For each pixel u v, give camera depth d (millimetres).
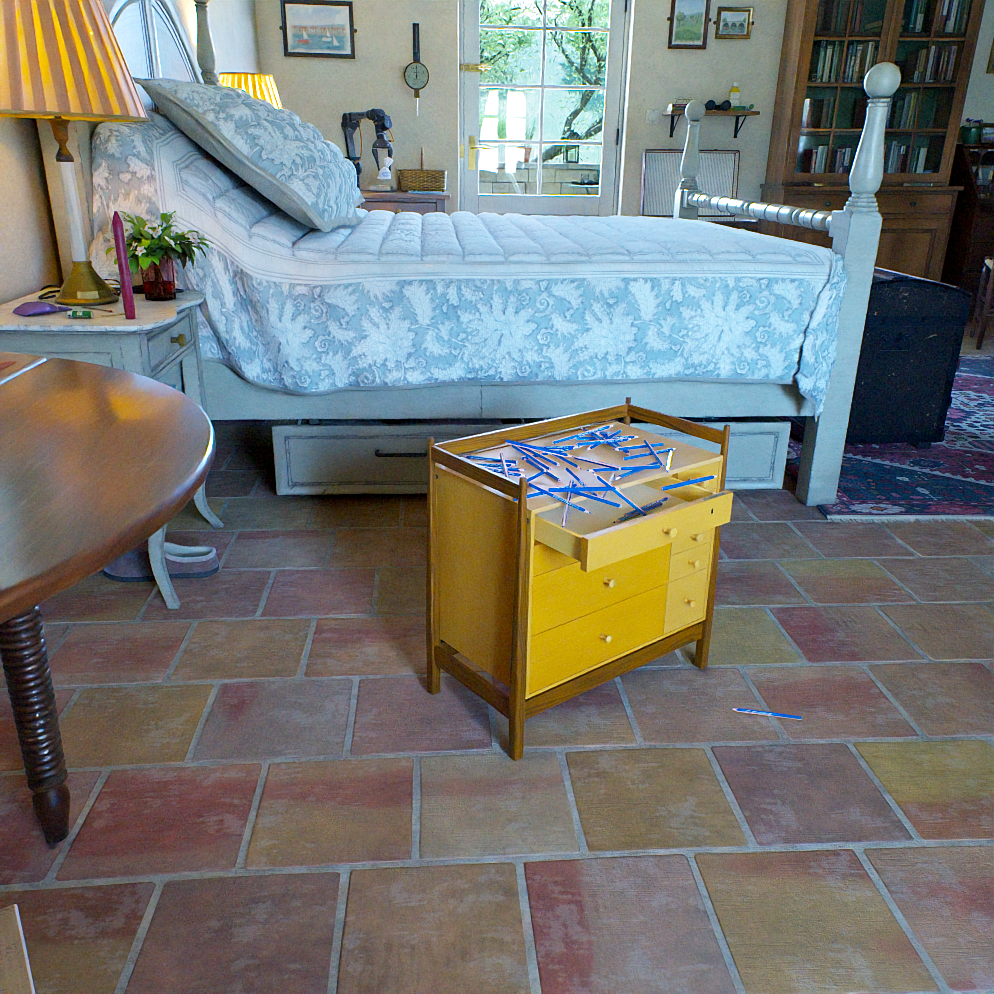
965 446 3316
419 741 1615
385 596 2139
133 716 1676
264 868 1330
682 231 3003
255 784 1501
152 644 1917
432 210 5359
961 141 5943
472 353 2441
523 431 1708
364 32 5435
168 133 2503
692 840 1396
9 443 873
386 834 1396
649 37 5569
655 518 1419
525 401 2590
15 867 1331
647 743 1623
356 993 1138
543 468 1605
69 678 1793
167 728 1643
